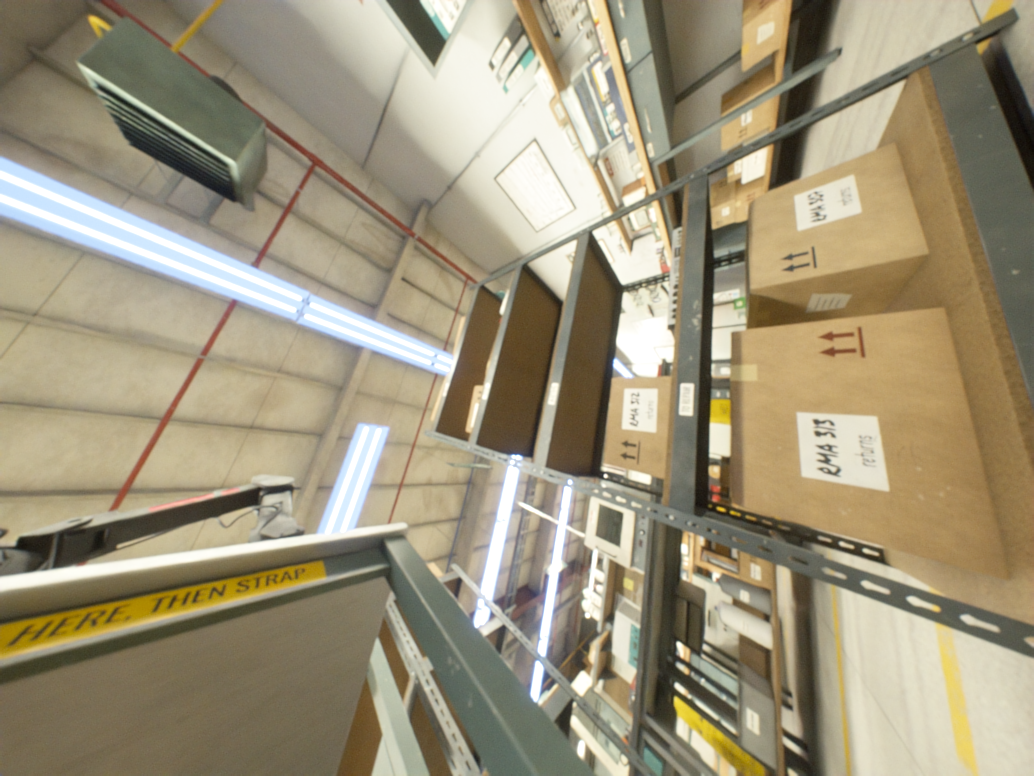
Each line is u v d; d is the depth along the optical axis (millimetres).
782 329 583
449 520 3764
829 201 619
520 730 185
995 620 298
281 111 2380
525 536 4039
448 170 2719
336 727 364
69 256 1622
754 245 699
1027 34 427
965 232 406
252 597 264
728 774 4040
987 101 434
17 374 1505
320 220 2609
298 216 2453
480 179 2744
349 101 2277
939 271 453
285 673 322
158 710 250
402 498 3270
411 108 2231
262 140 1640
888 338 473
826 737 1302
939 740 599
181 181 1896
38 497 1511
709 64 1647
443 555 3739
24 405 1493
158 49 1277
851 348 500
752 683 1555
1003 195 392
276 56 2070
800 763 1553
